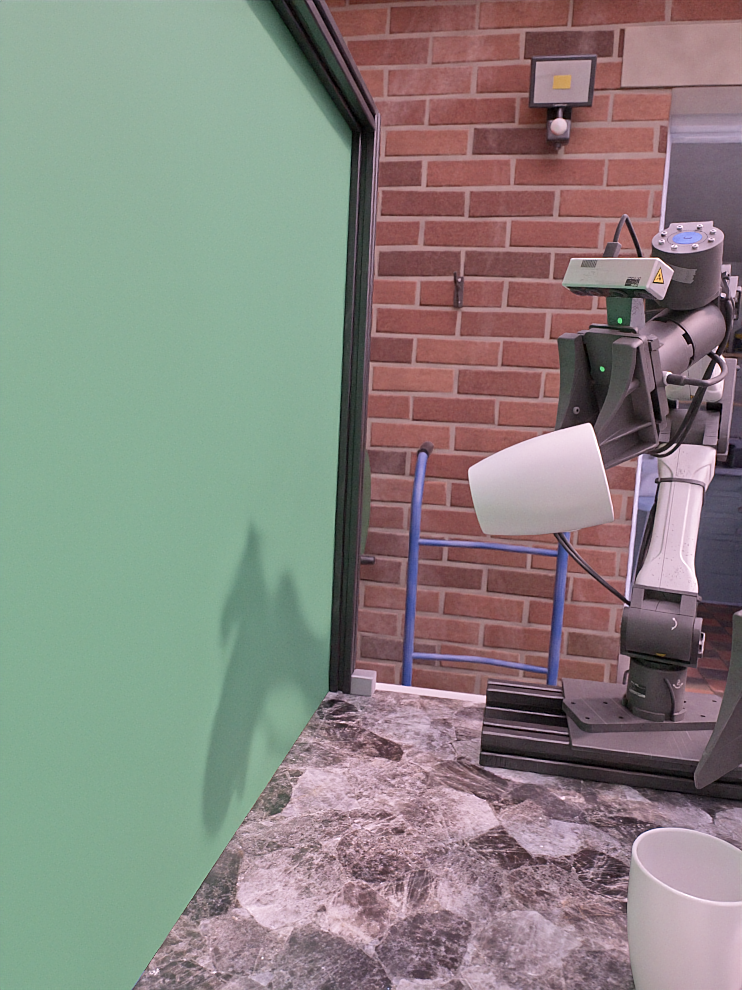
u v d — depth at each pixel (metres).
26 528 0.350
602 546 1.915
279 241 0.674
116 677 0.443
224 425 0.579
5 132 0.316
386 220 1.926
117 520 0.432
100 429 0.407
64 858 0.401
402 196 1.907
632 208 1.800
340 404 0.951
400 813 0.718
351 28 1.882
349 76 0.757
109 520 0.423
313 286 0.792
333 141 0.827
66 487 0.380
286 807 0.719
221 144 0.534
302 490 0.808
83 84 0.367
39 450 0.356
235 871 0.619
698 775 0.496
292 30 0.653
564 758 0.806
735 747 0.505
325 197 0.812
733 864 0.507
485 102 1.838
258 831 0.678
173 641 0.517
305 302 0.767
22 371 0.339
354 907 0.583
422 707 0.968
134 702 0.468
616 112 1.780
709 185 3.383
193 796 0.571
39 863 0.379
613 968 0.530
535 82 1.732
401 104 1.880
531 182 1.840
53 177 0.350
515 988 0.508
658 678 0.820
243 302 0.599
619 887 0.621
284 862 0.635
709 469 0.886
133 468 0.445
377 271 1.947
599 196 1.811
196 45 0.484
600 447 0.624
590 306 1.847
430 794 0.756
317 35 0.661
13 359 0.332
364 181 0.917
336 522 0.971
